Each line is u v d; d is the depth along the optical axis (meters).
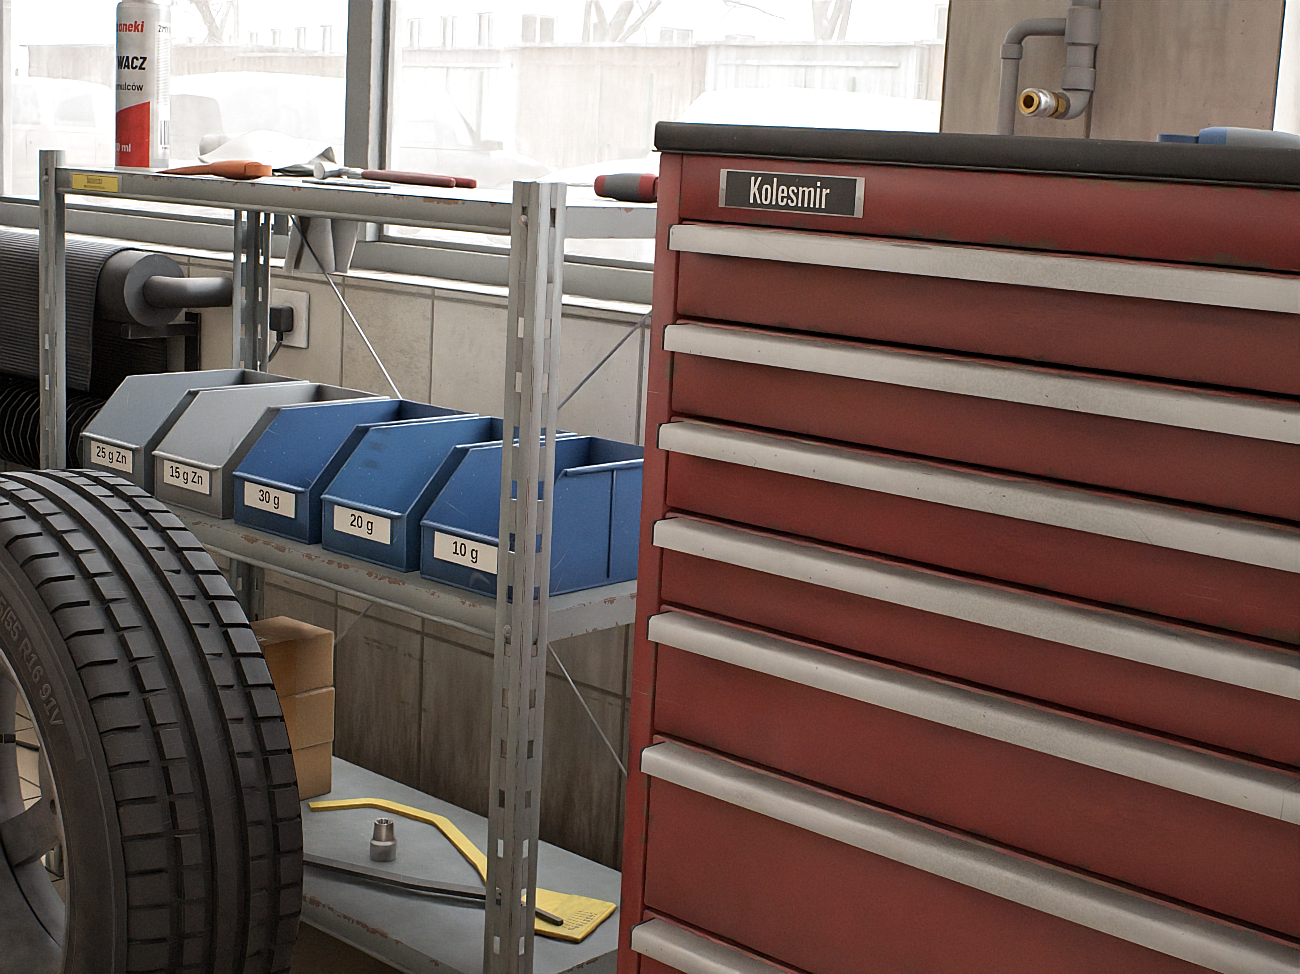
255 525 2.004
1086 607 1.105
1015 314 1.117
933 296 1.156
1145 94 1.820
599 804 2.440
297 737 2.222
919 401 1.171
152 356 2.991
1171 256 1.045
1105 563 1.093
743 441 1.239
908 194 1.160
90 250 2.900
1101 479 1.089
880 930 1.234
